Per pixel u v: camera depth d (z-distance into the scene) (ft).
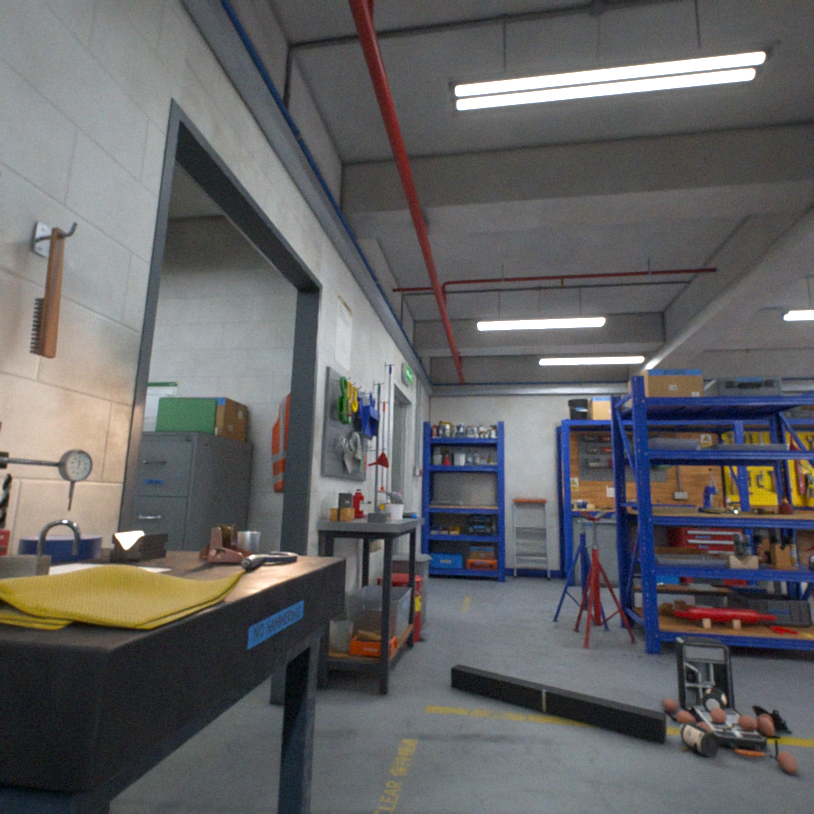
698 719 7.110
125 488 4.027
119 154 3.992
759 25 6.877
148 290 4.311
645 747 6.419
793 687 8.685
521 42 7.197
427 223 9.839
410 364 17.560
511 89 6.699
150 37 4.357
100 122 3.799
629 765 5.968
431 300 16.580
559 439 21.239
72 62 3.547
